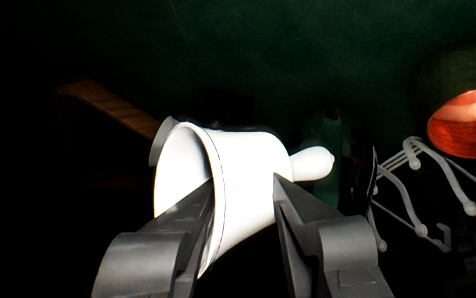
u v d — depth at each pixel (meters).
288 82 0.415
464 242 0.376
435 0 0.319
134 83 0.449
